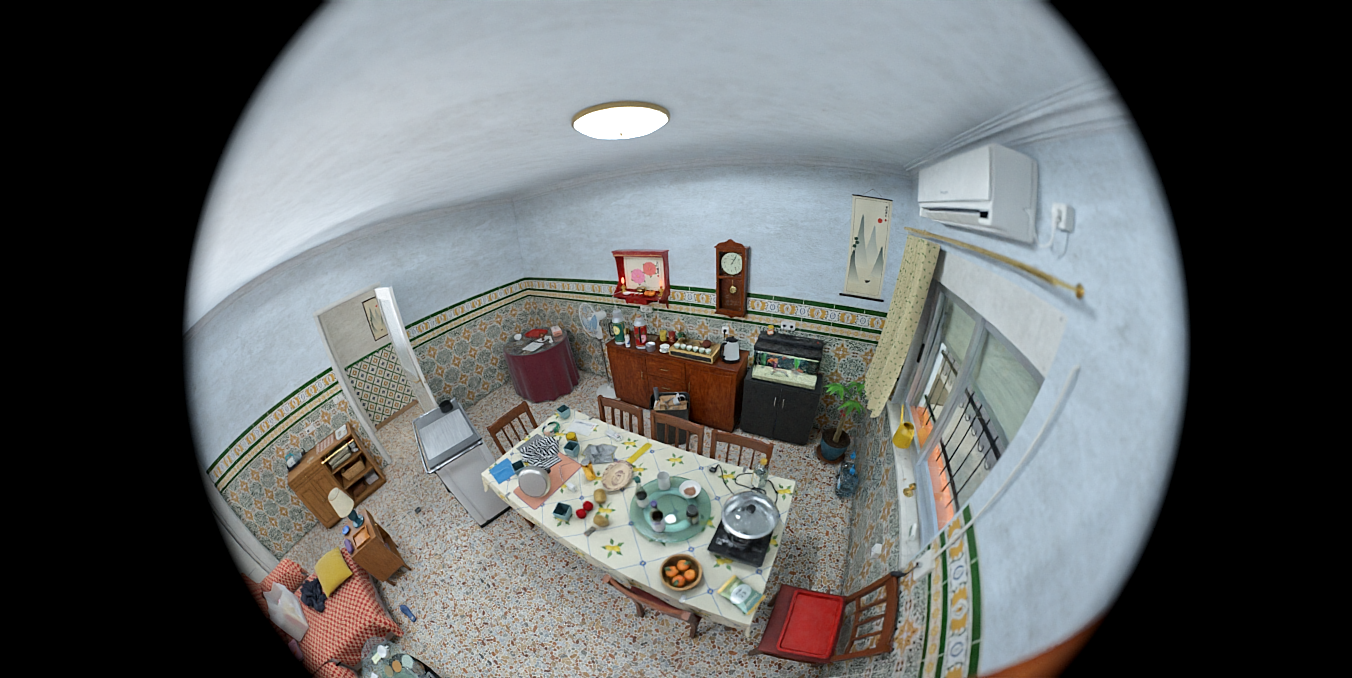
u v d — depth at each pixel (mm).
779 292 2587
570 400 3652
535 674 870
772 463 2633
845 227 2082
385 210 1444
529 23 284
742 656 1102
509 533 1885
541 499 1503
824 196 2047
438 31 183
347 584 616
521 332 4193
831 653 793
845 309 2366
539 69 492
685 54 530
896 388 1824
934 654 313
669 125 1239
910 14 184
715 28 400
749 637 901
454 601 1186
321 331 1456
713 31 413
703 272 2829
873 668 528
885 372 1628
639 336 2974
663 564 1134
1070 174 196
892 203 1813
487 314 3578
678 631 1295
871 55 391
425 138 644
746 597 977
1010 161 381
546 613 1321
